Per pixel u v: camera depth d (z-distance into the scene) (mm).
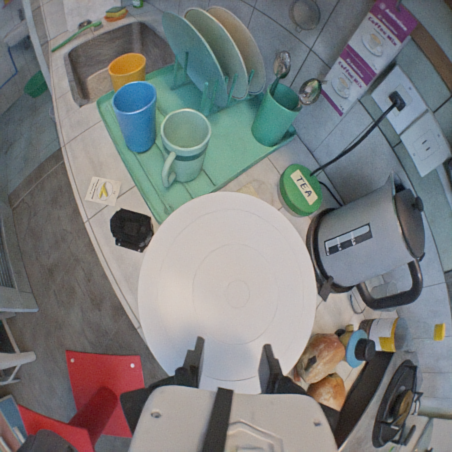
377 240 249
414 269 221
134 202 343
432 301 308
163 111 404
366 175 380
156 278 248
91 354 823
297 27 306
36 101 1100
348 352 299
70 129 343
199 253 271
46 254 892
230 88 403
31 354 658
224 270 273
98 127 363
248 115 461
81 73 530
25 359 585
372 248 260
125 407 83
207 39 347
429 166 215
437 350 301
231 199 306
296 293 289
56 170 1035
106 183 333
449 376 242
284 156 461
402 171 295
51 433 243
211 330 246
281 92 378
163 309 239
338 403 264
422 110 182
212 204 296
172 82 437
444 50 92
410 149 238
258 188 415
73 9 366
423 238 215
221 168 397
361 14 184
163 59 567
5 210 751
